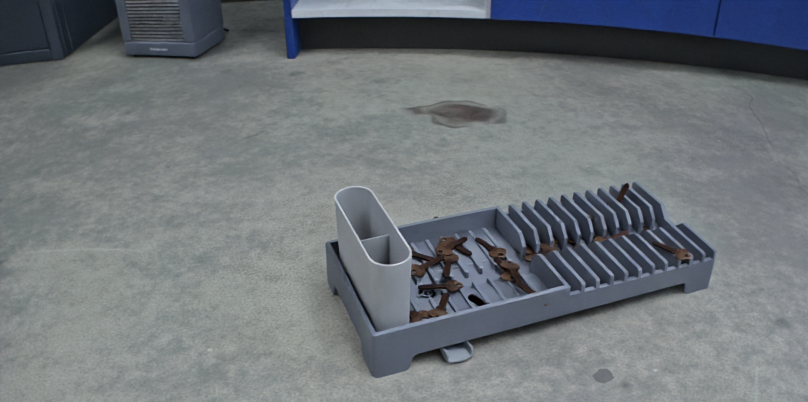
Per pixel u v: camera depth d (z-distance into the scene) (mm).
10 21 1557
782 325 854
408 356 777
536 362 801
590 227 918
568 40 1555
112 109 1358
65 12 1608
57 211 1054
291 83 1424
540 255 852
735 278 927
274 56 1558
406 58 1534
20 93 1472
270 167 1142
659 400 757
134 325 844
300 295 888
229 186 1097
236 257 950
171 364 793
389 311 745
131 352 808
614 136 1245
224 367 791
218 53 1591
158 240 984
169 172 1138
